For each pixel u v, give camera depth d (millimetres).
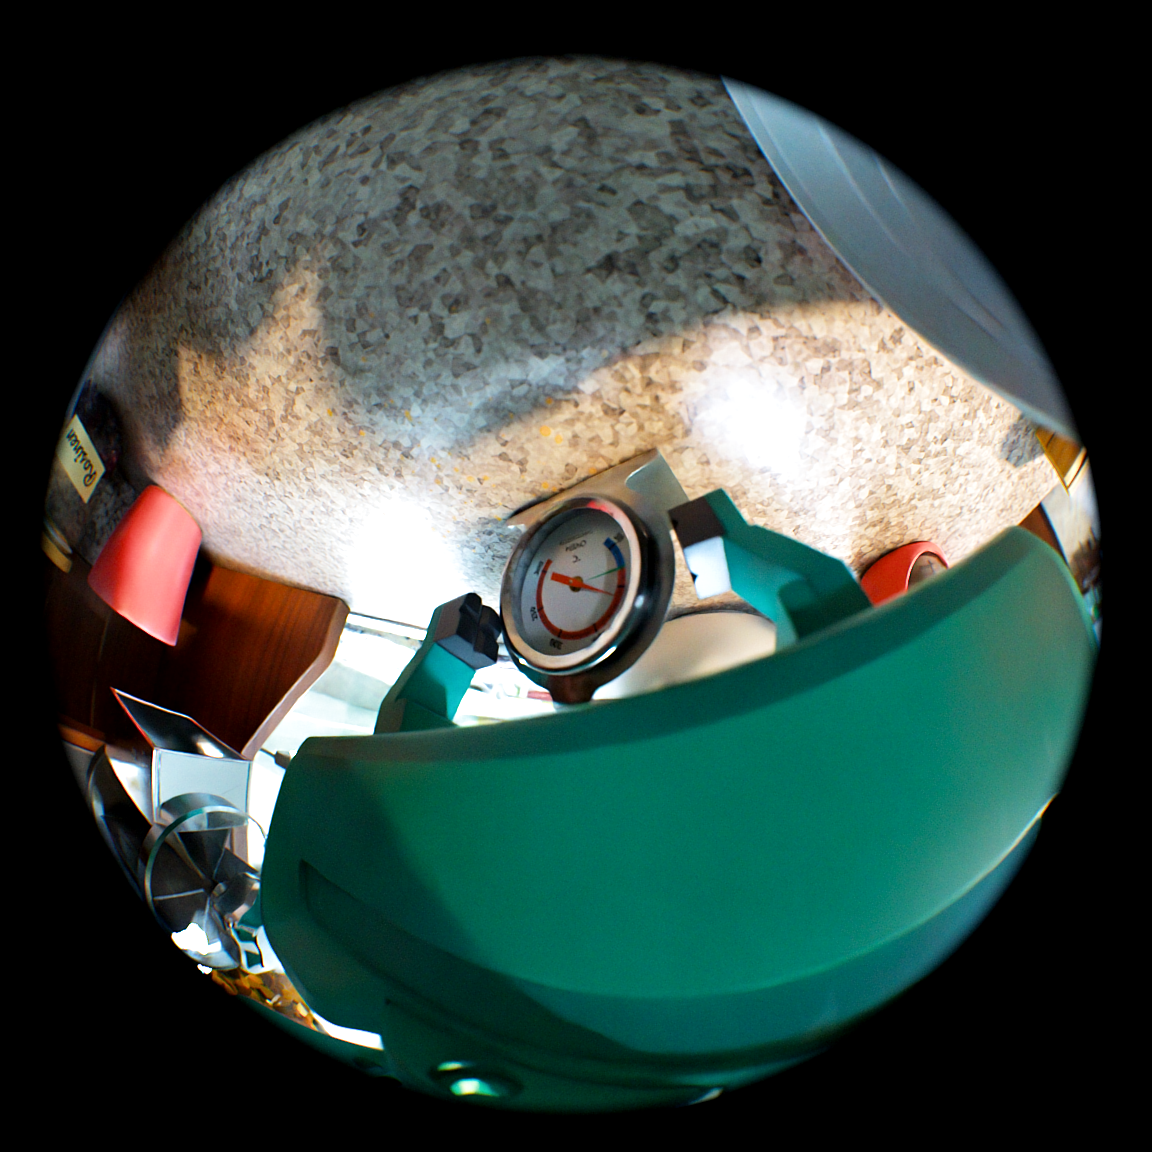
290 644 192
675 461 86
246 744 145
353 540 141
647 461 82
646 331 54
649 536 74
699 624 147
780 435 70
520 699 972
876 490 75
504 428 82
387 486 105
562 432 82
